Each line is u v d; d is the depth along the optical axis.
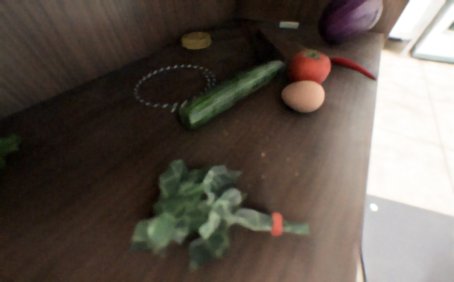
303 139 0.205
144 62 0.388
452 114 0.775
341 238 0.132
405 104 0.839
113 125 0.238
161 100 0.277
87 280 0.121
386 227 0.459
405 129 0.722
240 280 0.118
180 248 0.132
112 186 0.172
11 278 0.124
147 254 0.130
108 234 0.141
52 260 0.130
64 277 0.123
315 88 0.208
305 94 0.209
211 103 0.213
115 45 0.350
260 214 0.135
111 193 0.167
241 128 0.223
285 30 0.512
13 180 0.182
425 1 0.995
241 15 0.635
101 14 0.312
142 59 0.401
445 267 0.396
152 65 0.375
